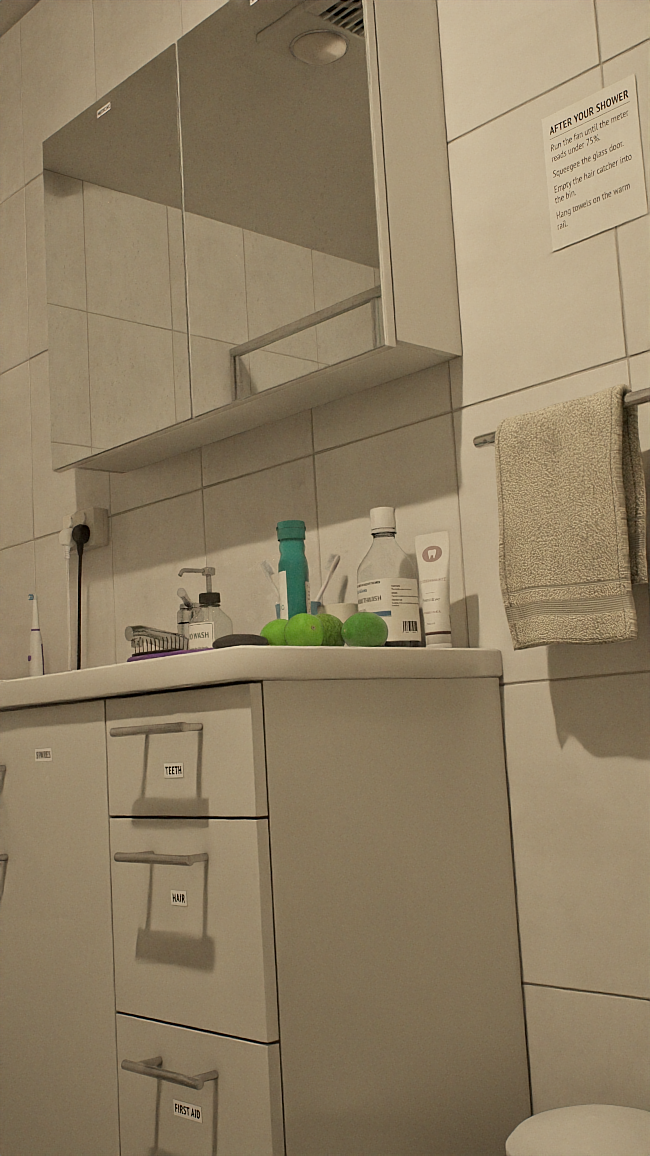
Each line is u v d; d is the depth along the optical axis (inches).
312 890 57.00
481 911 64.47
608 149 64.34
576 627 60.00
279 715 57.06
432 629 67.45
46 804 68.57
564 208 66.25
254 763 55.71
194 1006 58.03
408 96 70.89
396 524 74.43
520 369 68.04
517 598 63.42
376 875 59.82
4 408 110.82
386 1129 58.11
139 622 93.80
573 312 65.60
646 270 62.40
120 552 96.12
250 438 85.01
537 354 67.23
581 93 65.85
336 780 58.89
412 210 69.79
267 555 83.12
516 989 65.49
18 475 108.42
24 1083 68.95
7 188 112.26
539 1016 65.18
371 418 76.43
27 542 106.89
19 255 110.09
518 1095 64.51
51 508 104.04
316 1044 55.97
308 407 80.15
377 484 75.77
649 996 60.43
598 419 59.88
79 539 96.62
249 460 84.99
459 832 64.14
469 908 63.89
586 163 65.33
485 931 64.47
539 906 65.48
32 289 108.07
